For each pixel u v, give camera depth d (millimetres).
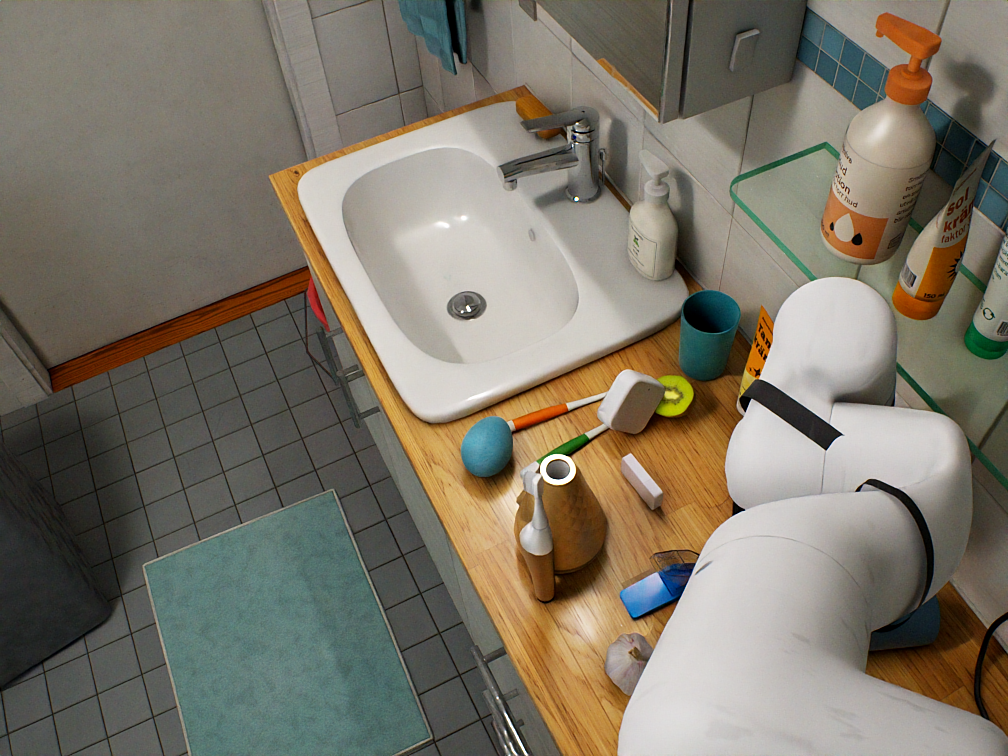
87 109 1865
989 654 901
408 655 1821
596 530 942
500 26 1517
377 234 1440
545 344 1150
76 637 1855
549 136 1365
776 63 842
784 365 543
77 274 2150
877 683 314
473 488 1056
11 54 1705
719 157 1053
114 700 1790
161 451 2152
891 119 651
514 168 1207
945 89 696
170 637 1858
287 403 2221
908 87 626
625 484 1048
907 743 287
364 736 1718
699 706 303
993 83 649
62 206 2000
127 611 1908
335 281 1267
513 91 1506
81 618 1827
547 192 1319
